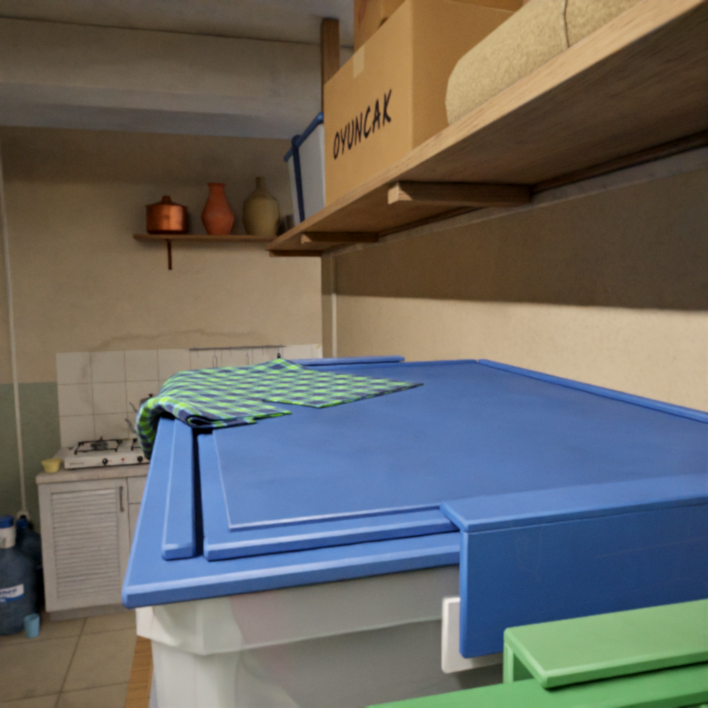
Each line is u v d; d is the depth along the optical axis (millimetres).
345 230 1461
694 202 566
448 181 787
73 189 3674
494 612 228
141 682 1501
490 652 230
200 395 501
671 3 311
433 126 984
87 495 3315
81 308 3752
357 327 1807
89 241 3724
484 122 516
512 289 901
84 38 2203
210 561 219
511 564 228
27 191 3616
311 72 2407
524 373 653
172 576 208
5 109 3236
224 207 3700
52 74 2190
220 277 3932
